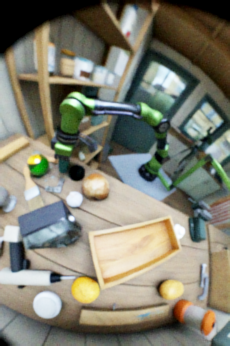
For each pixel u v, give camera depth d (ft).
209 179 5.525
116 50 0.989
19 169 0.625
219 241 1.859
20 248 0.371
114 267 0.720
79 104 0.408
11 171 0.557
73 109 0.411
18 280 0.240
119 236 0.896
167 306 0.642
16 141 0.632
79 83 0.731
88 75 0.819
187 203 6.952
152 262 0.834
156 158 2.017
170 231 1.139
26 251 0.423
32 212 0.311
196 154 5.594
